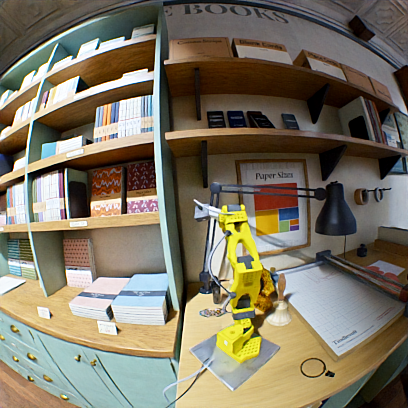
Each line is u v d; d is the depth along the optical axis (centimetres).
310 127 73.2
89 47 49.6
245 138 52.9
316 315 34.9
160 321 44.1
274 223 73.6
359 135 60.3
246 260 32.2
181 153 65.5
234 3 69.4
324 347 24.5
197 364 28.7
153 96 51.6
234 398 18.6
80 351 34.2
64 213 52.4
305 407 13.1
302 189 47.4
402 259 45.1
